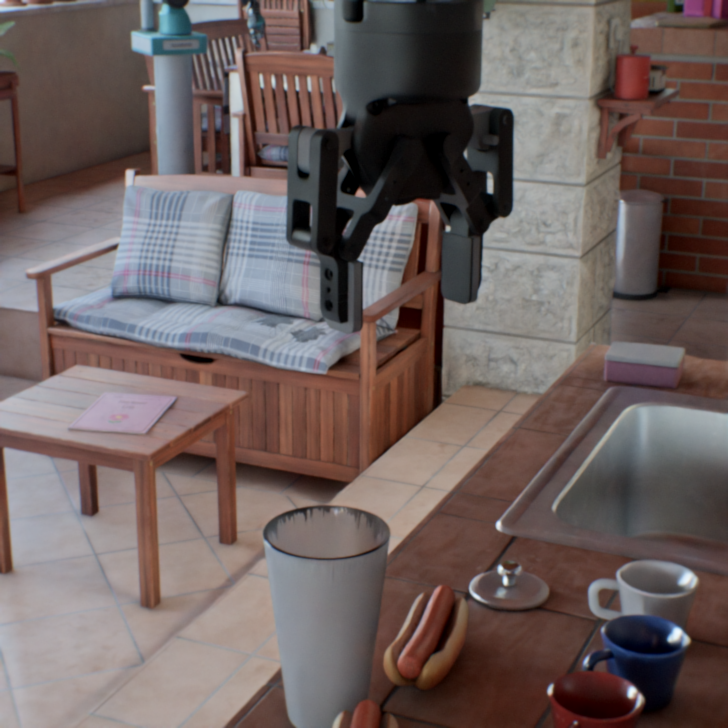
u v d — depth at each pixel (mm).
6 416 3706
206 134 6633
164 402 3803
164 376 4368
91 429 3605
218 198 4518
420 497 3627
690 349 4860
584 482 1463
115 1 8151
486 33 4127
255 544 4011
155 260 4507
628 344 1751
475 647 1104
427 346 4481
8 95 6715
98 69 8118
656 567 1132
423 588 1199
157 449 3492
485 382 4464
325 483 4438
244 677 2776
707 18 5579
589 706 970
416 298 4469
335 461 4198
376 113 684
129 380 3993
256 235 4448
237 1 8218
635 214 5352
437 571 1230
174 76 6210
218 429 3900
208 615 3018
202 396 3867
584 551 1270
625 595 1095
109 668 3355
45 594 3712
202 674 2786
